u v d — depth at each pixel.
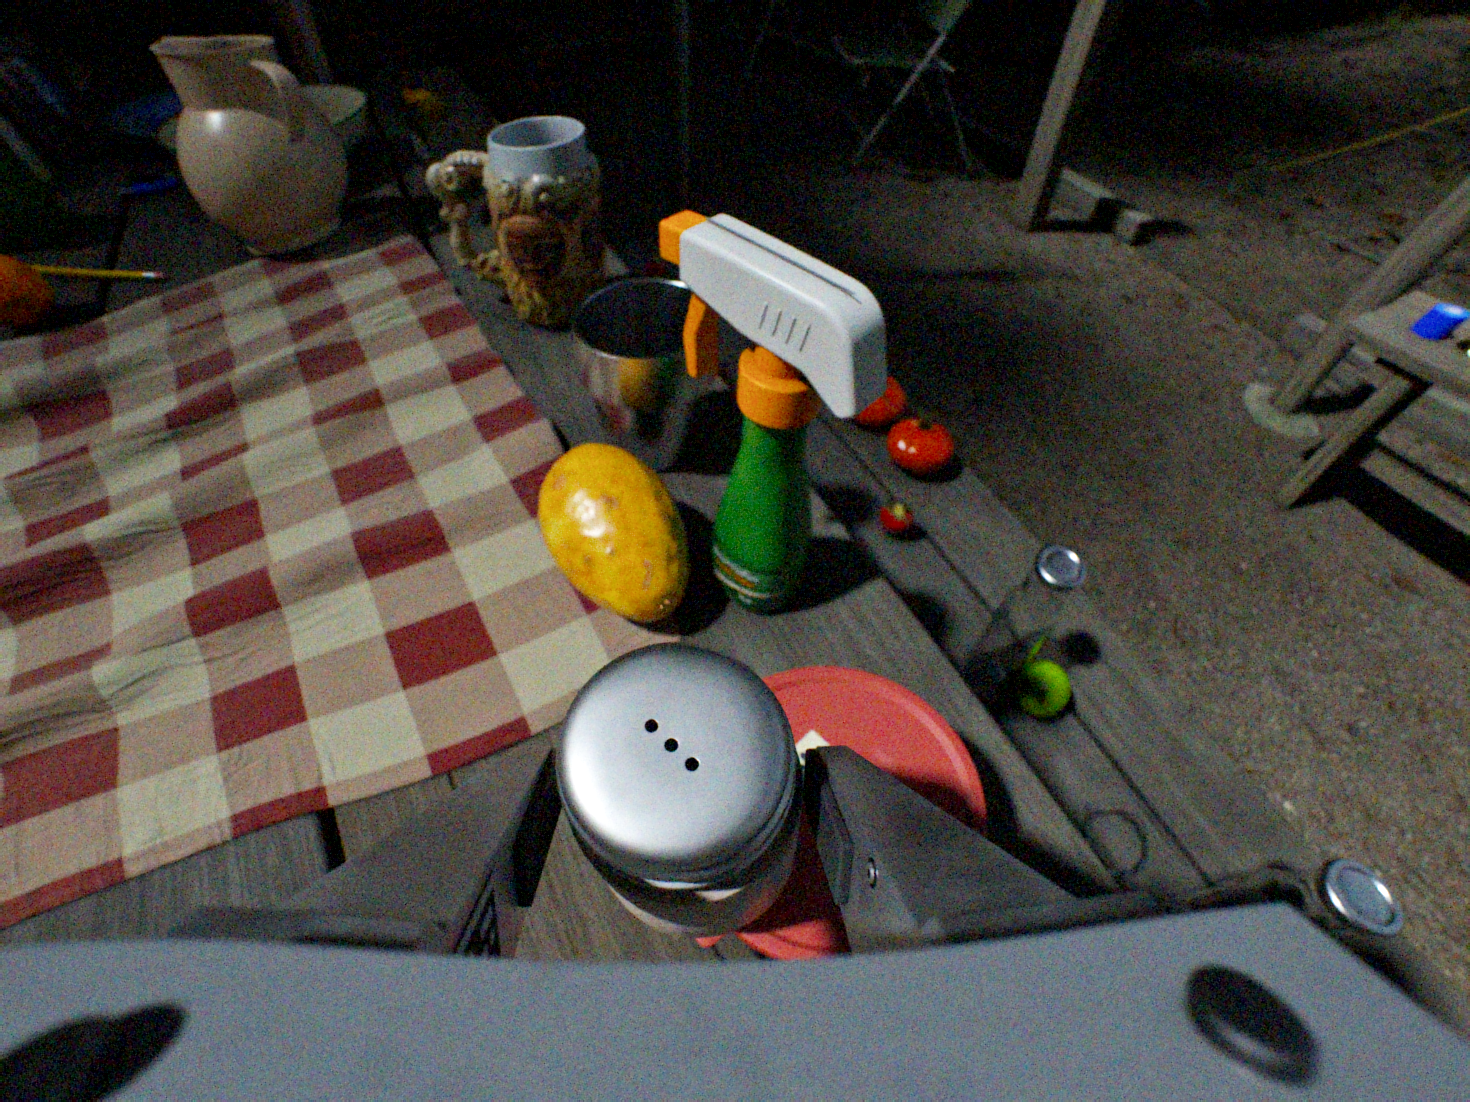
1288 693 1.146
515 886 0.092
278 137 0.494
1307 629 1.241
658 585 0.311
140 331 0.498
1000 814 0.287
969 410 1.612
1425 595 1.308
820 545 0.379
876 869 0.083
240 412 0.430
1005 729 0.639
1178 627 1.237
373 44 2.283
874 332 0.220
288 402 0.442
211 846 0.258
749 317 0.234
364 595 0.345
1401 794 1.024
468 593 0.350
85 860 0.252
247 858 0.258
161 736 0.288
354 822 0.272
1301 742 1.079
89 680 0.285
